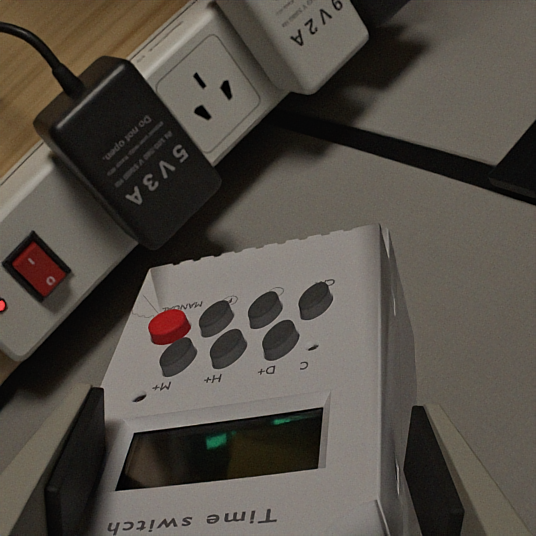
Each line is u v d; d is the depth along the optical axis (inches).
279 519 4.25
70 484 4.14
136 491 4.75
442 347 10.16
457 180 12.33
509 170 11.19
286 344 5.50
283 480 4.49
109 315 15.13
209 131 13.70
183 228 15.78
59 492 3.88
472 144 12.58
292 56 12.71
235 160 16.48
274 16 12.31
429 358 10.15
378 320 5.52
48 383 14.72
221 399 5.28
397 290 7.09
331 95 16.14
